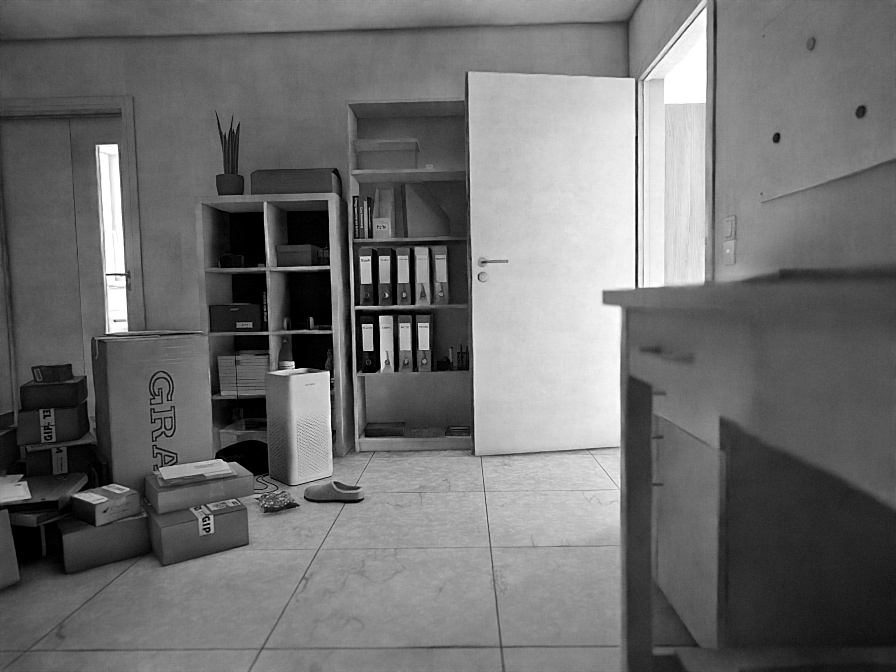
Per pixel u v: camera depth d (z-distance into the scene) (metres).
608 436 3.403
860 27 1.474
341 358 3.335
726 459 1.257
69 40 3.608
